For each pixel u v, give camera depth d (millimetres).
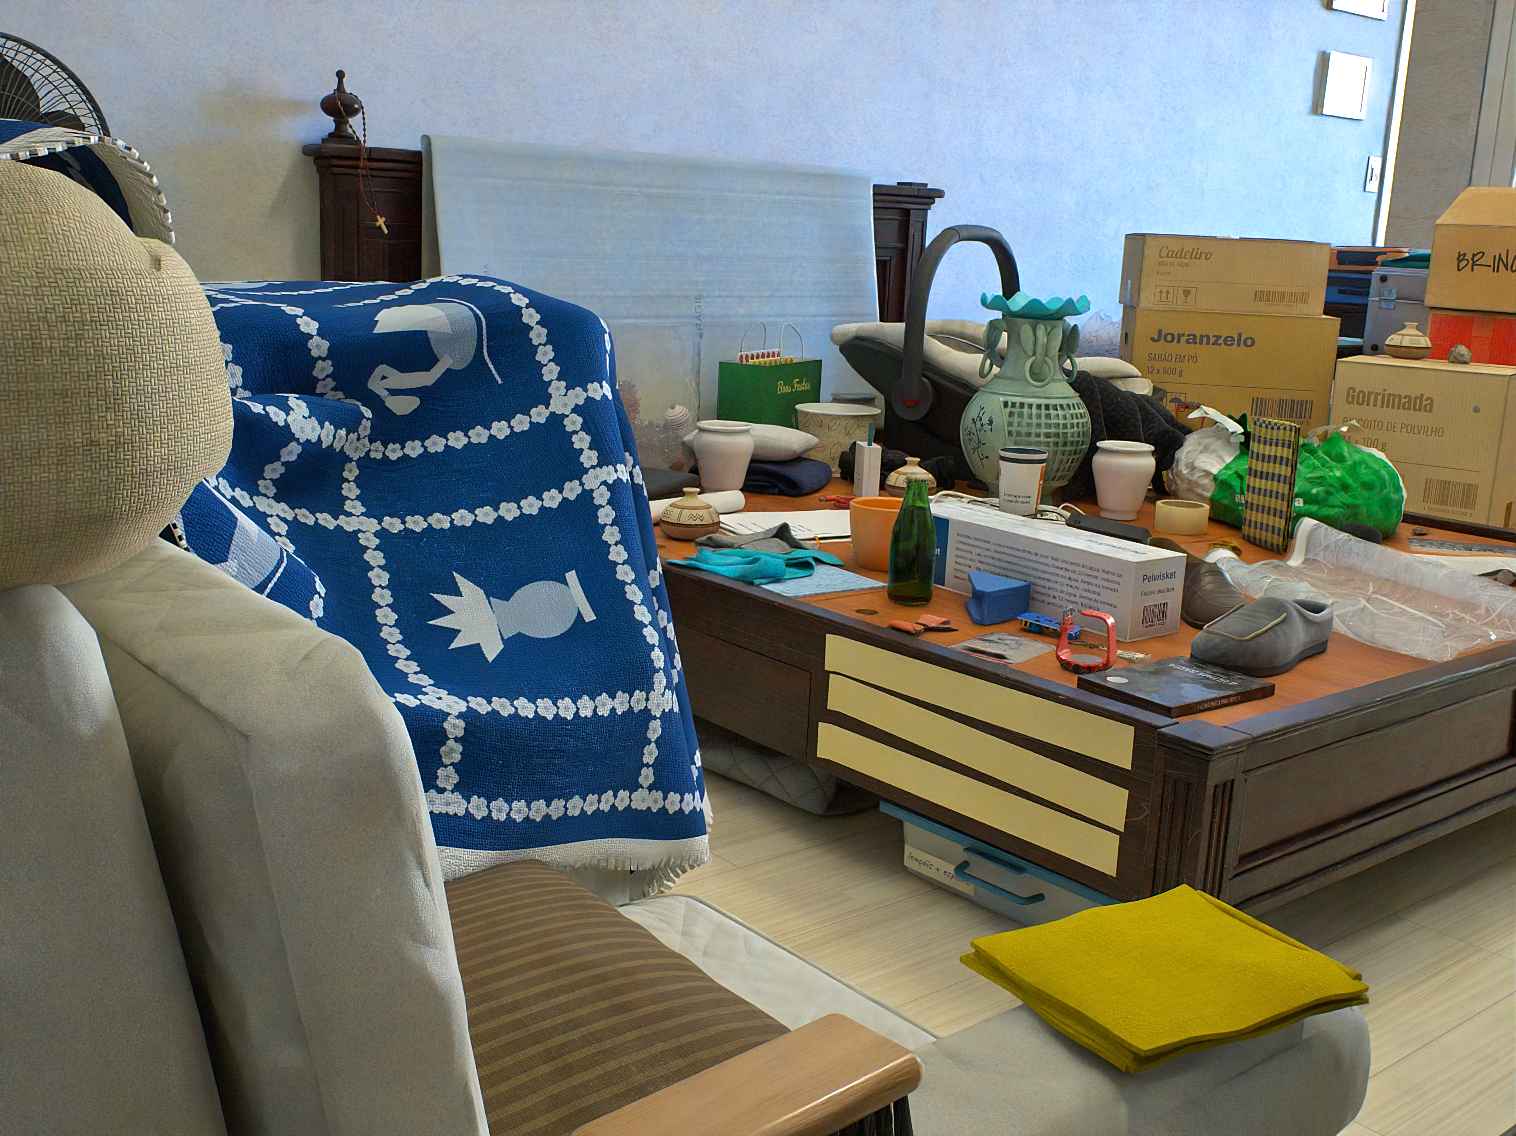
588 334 1180
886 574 2365
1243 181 4958
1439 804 1962
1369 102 5333
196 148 2865
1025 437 2886
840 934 1856
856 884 2001
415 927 469
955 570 2264
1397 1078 1589
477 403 1138
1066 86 4340
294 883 444
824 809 2203
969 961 641
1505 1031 1697
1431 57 6382
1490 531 2912
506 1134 681
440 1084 492
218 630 490
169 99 2818
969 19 4051
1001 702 1793
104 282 381
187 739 457
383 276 3082
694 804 1115
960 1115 545
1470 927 1957
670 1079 722
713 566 2259
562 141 3352
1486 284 3598
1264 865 1712
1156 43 4551
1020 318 2909
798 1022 906
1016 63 4195
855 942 1837
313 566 986
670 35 3474
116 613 521
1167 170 4700
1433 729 1936
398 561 1045
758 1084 490
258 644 471
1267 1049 621
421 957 470
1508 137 6057
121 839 429
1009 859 1877
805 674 2059
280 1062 474
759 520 2708
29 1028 419
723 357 3514
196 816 454
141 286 389
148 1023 442
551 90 3311
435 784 941
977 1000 1711
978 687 1819
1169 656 1966
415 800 466
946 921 1905
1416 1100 1549
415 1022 475
